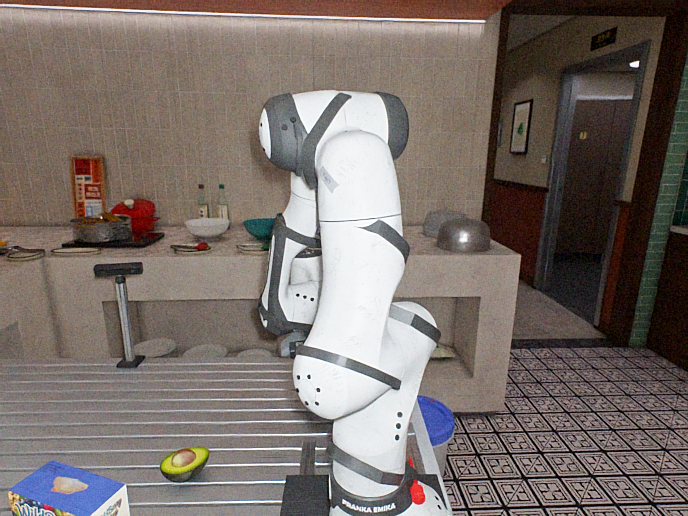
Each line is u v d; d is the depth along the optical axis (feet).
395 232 1.750
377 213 1.696
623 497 5.824
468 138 8.773
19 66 7.956
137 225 8.038
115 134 8.352
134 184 8.607
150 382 3.967
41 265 6.223
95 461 2.981
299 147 1.805
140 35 7.940
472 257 6.670
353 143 1.677
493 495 5.812
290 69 8.237
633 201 9.782
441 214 9.146
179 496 2.687
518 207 15.620
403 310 1.929
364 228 1.689
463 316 7.686
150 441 3.180
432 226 9.111
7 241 6.863
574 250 17.588
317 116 1.842
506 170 16.610
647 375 8.958
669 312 9.556
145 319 7.837
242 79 8.231
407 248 1.846
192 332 7.957
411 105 8.540
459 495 5.802
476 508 5.600
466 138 8.771
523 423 7.332
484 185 9.042
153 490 2.733
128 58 8.028
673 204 9.404
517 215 15.702
